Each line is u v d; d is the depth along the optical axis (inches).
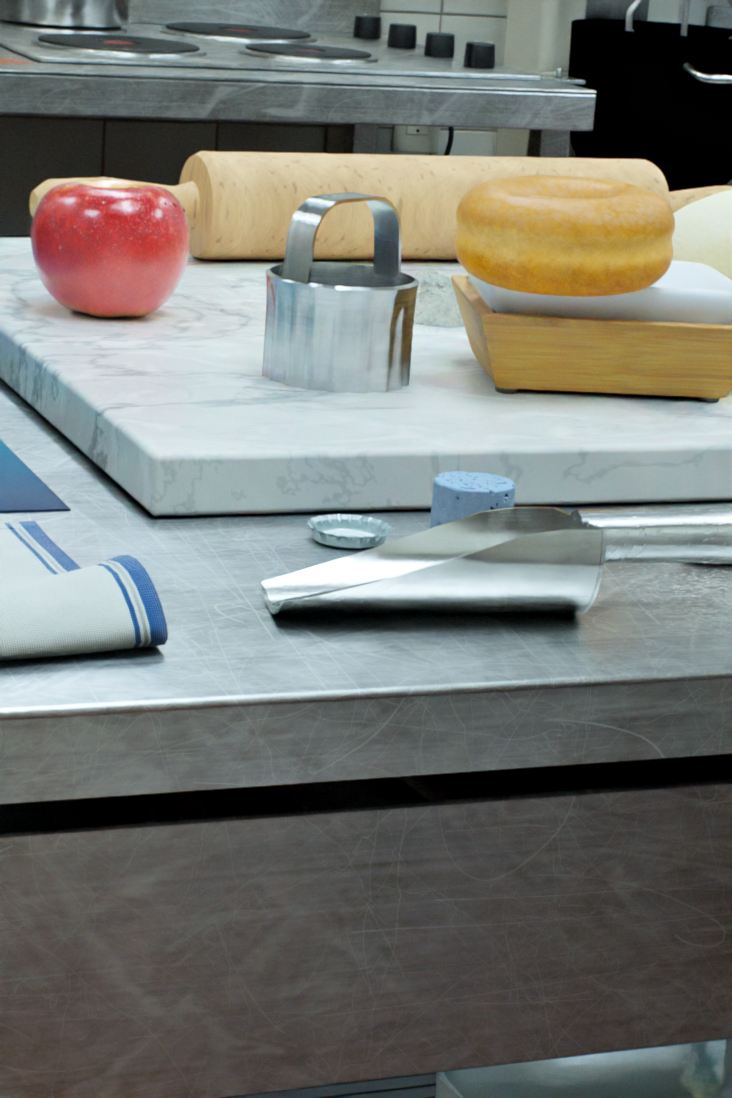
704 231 49.81
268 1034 36.44
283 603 33.37
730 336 43.73
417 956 36.99
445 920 37.00
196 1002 35.88
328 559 36.83
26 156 132.74
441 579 33.51
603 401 43.90
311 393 42.85
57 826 45.45
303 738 31.27
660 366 43.92
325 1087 97.61
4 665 31.22
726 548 35.02
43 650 31.21
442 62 119.57
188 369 44.03
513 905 37.35
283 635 33.18
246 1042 36.35
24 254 54.36
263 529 38.16
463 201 43.17
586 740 32.74
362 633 33.51
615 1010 38.50
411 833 36.40
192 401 41.60
